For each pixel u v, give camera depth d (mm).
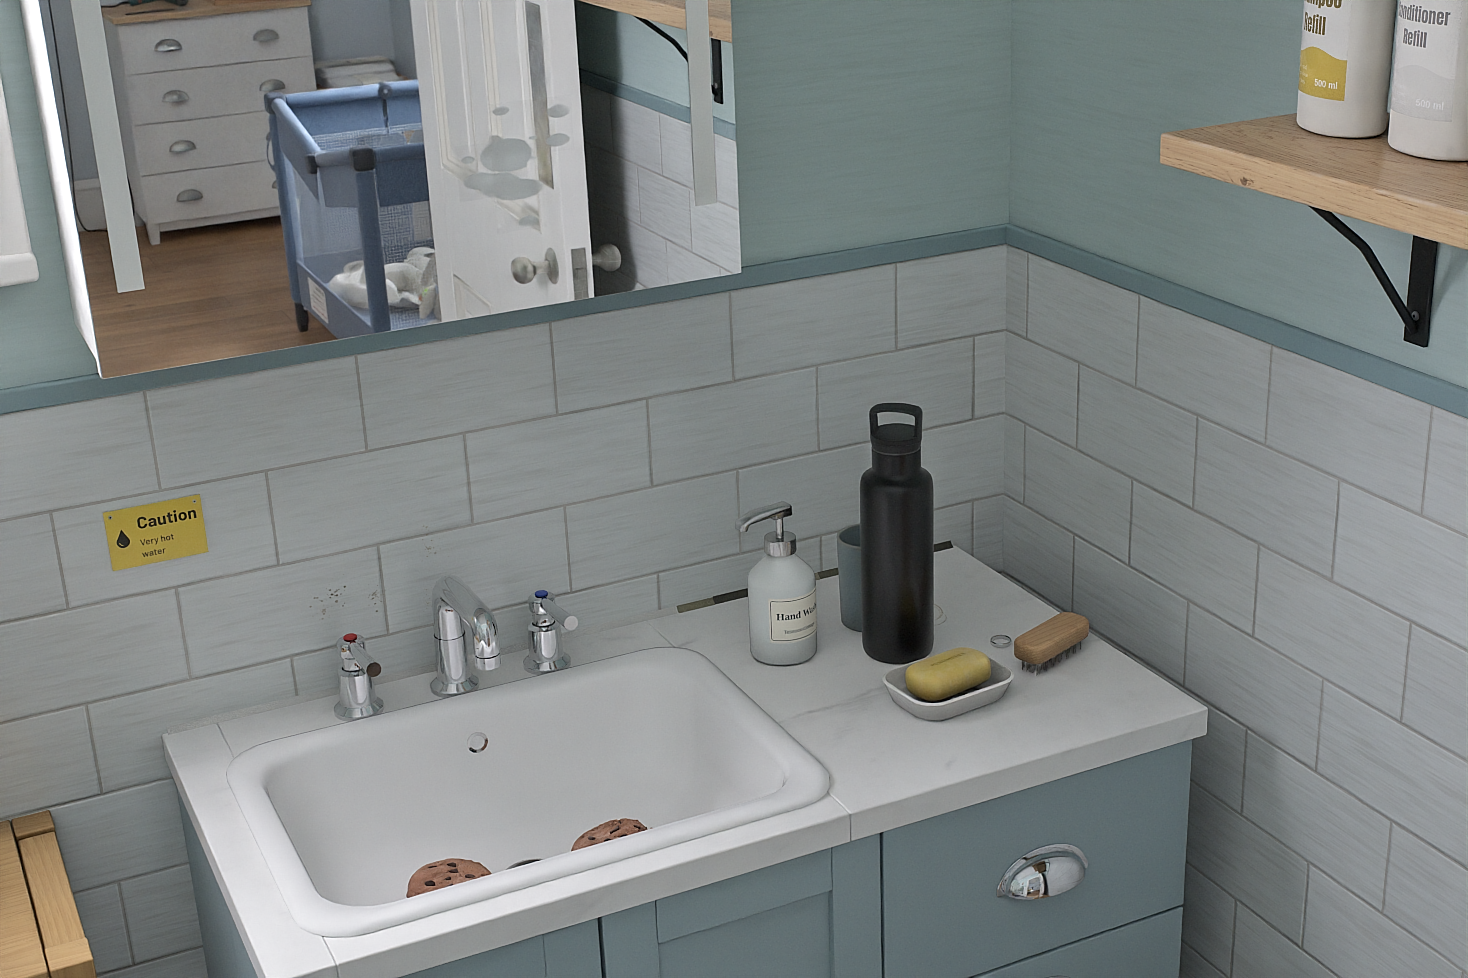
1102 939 1920
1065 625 1967
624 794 1976
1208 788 2004
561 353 1958
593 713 1979
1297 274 1740
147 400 1790
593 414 1995
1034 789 1815
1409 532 1663
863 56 2009
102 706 1865
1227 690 1942
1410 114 1431
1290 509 1800
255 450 1850
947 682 1859
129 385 1775
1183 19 1815
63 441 1769
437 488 1946
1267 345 1784
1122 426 2018
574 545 2035
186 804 1811
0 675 1812
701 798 1946
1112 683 1918
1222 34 1769
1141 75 1888
